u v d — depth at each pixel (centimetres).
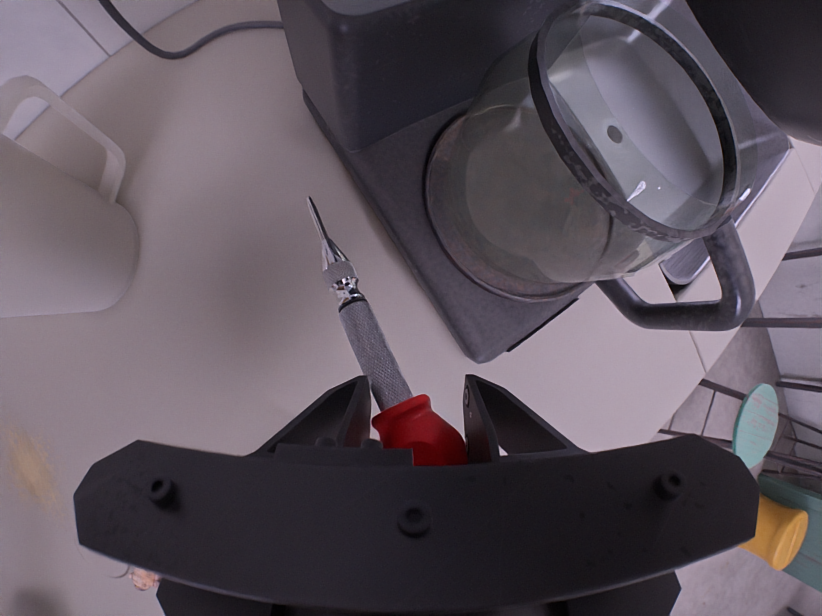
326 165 24.4
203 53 22.9
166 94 22.3
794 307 124.6
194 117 22.8
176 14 22.5
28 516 18.1
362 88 14.4
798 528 101.0
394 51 12.9
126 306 21.4
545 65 9.8
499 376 25.7
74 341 20.4
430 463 10.0
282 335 23.4
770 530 108.9
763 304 143.3
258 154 23.6
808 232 102.2
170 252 22.2
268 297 23.4
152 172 22.1
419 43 13.2
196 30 22.8
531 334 24.0
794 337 130.8
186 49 21.7
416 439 10.3
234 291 23.0
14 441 18.5
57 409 19.7
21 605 16.5
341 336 24.1
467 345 22.9
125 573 19.7
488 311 22.7
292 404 23.3
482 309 22.6
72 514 19.2
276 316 23.4
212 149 23.0
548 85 9.8
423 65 15.2
